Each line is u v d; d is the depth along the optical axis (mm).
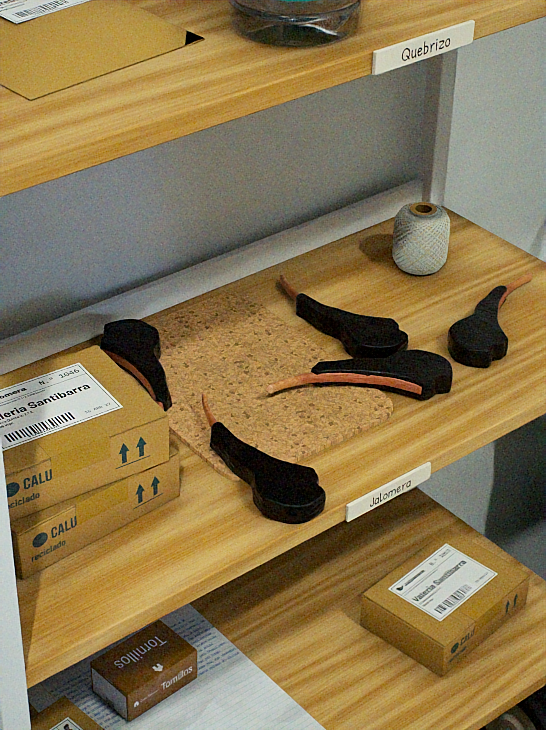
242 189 1467
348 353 1379
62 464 1114
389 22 1030
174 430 1276
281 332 1400
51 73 934
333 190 1551
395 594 1611
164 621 1634
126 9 994
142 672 1518
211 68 963
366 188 1582
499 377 1356
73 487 1132
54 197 1325
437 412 1311
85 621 1096
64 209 1338
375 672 1580
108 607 1108
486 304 1422
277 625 1633
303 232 1510
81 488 1137
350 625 1635
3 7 980
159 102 921
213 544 1166
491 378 1354
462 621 1580
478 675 1580
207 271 1449
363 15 1040
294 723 1521
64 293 1383
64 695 1545
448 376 1323
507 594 1618
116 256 1403
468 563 1652
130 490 1167
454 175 1666
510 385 1346
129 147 899
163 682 1528
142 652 1540
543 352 1389
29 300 1360
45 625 1091
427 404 1320
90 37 963
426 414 1308
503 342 1369
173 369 1348
